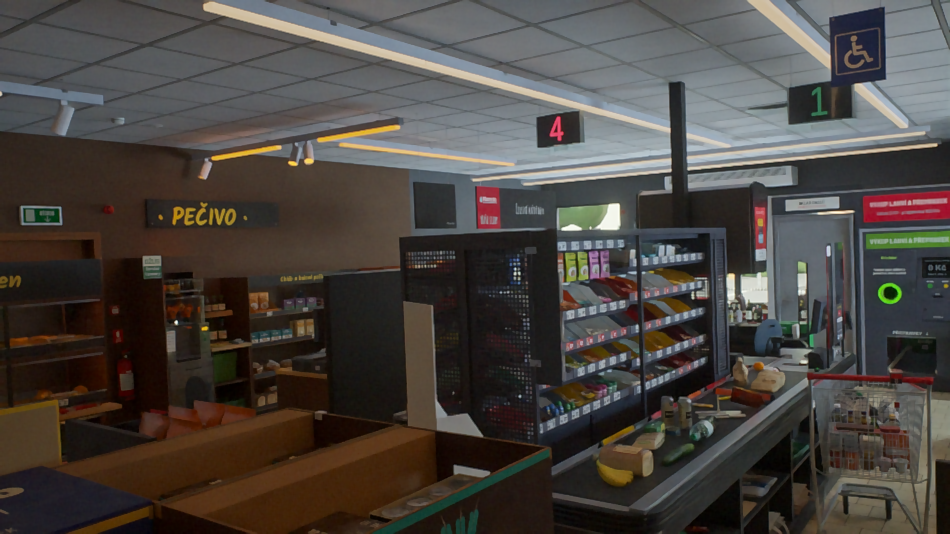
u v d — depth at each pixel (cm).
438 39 424.8
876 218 851.1
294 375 599.2
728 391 474.6
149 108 587.4
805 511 468.1
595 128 783.9
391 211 1071.7
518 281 346.8
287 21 337.8
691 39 446.3
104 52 424.3
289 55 446.4
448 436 160.6
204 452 161.4
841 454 413.5
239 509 121.7
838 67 297.7
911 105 717.2
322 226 964.8
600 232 379.2
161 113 609.6
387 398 620.0
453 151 862.5
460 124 723.8
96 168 728.7
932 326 824.5
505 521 132.8
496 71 473.5
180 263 728.1
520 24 402.0
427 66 421.1
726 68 527.3
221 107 594.7
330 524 130.7
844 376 396.4
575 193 1384.7
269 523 126.5
